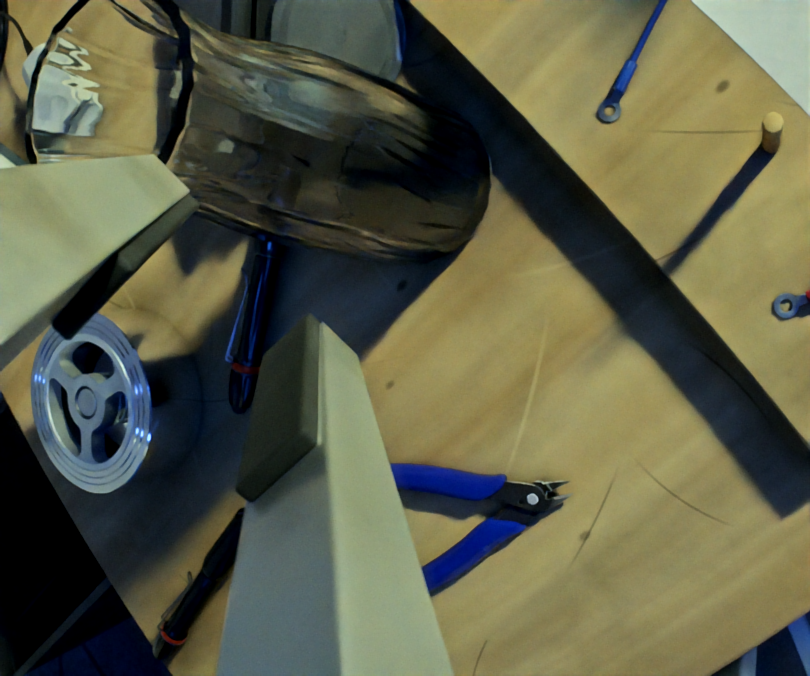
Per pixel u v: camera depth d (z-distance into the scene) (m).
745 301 0.301
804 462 0.309
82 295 0.054
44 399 0.440
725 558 0.325
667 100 0.309
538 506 0.354
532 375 0.359
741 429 0.320
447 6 0.347
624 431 0.342
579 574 0.354
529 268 0.357
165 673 1.324
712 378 0.325
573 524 0.354
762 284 0.297
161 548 0.464
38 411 0.443
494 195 0.362
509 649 0.371
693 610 0.332
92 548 0.493
